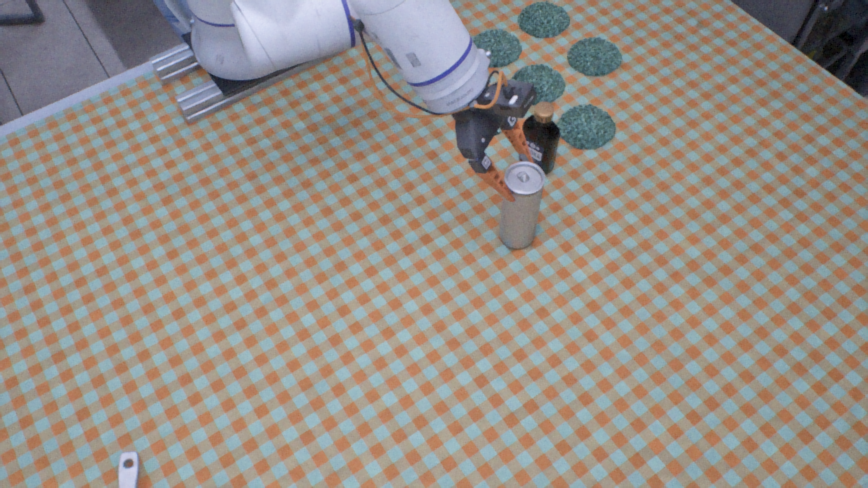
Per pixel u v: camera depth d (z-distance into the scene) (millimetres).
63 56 2657
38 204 1252
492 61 1409
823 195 1232
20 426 1039
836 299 1124
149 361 1089
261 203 1244
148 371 1081
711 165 1271
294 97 1377
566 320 1113
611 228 1203
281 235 1208
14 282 1168
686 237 1191
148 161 1299
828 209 1216
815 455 996
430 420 1032
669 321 1109
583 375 1065
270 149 1309
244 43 918
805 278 1145
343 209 1234
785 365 1067
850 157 1275
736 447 1004
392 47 875
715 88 1370
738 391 1047
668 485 978
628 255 1174
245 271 1171
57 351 1101
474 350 1089
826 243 1180
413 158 1292
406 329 1110
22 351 1102
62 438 1028
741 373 1062
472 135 974
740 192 1238
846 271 1151
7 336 1116
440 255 1181
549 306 1127
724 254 1172
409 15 841
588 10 1495
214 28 1267
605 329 1104
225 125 1342
